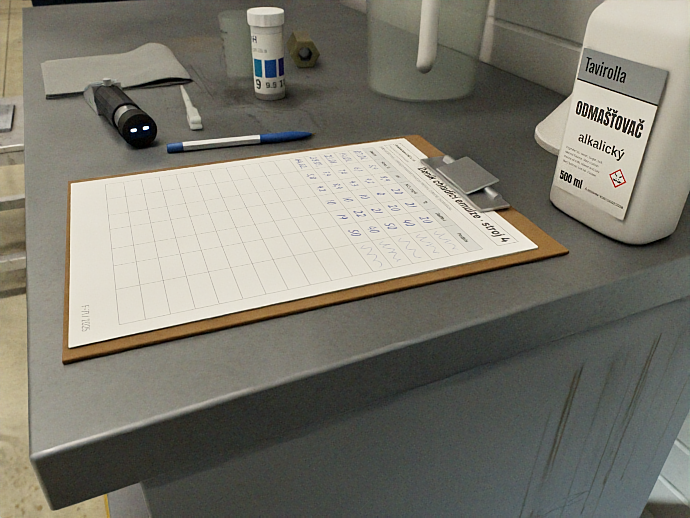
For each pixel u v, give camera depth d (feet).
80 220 1.408
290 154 1.751
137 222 1.402
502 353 1.212
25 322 5.531
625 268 1.283
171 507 1.125
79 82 2.293
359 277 1.219
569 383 1.517
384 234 1.366
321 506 1.330
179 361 1.026
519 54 2.535
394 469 1.378
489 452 1.522
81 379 0.987
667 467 2.286
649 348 1.602
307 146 1.841
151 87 2.331
